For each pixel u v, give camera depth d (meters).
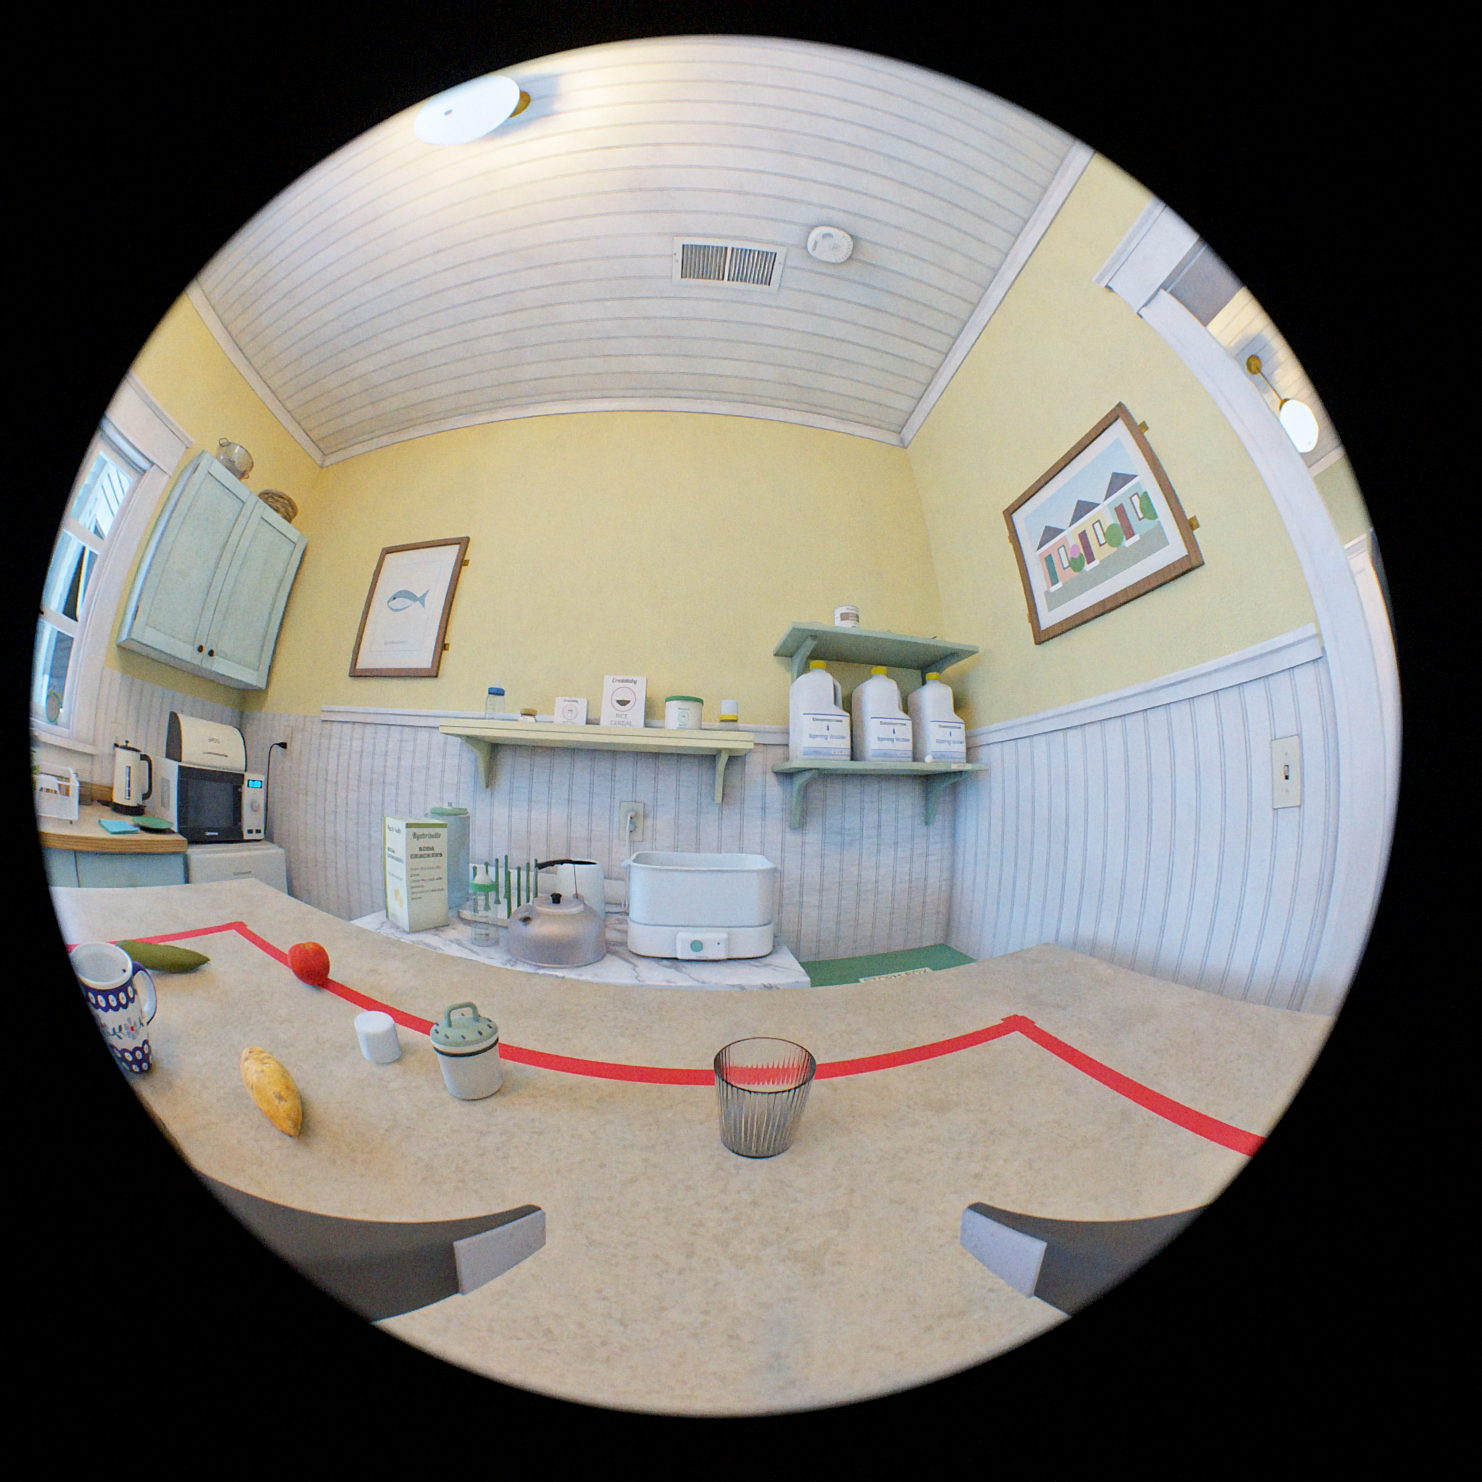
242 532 0.761
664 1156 0.211
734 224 0.620
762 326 1.041
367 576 1.227
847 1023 0.435
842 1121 0.249
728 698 1.271
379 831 1.098
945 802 1.282
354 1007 0.296
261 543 0.889
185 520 0.439
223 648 0.791
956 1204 0.118
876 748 1.093
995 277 0.583
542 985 0.504
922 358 1.057
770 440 1.458
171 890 0.238
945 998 0.461
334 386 0.876
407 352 0.893
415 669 1.174
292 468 1.073
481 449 1.353
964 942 1.108
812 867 1.212
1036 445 0.778
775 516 1.392
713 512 1.373
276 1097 0.086
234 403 0.496
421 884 0.681
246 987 0.202
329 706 1.124
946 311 0.811
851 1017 0.450
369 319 0.648
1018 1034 0.321
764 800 1.232
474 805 1.150
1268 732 0.244
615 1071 0.328
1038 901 0.829
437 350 0.943
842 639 1.126
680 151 0.331
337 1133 0.112
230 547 0.719
